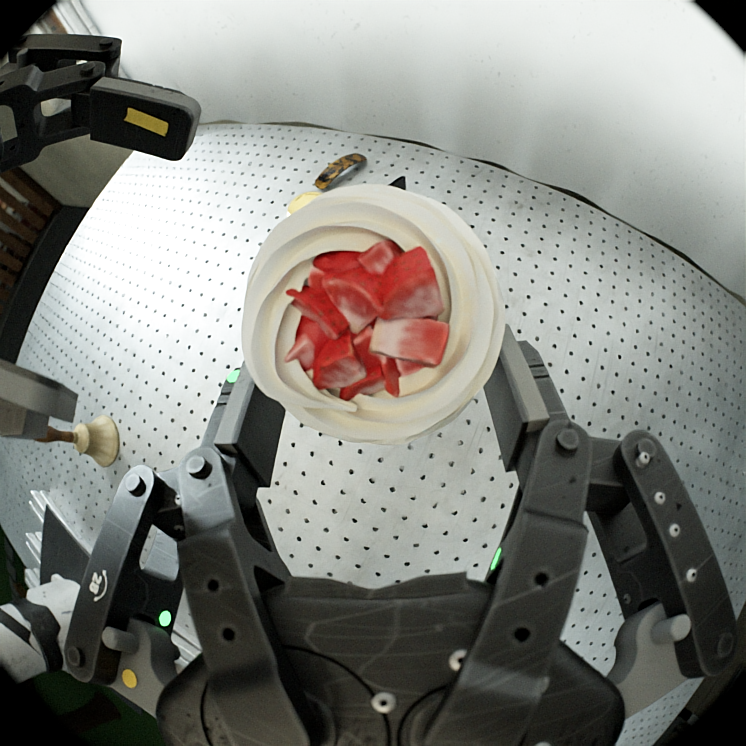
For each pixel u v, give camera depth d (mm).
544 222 436
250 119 538
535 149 398
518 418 71
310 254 69
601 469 60
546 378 81
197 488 64
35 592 233
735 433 323
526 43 248
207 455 70
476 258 72
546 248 425
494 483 358
